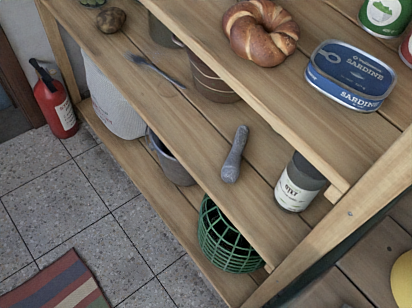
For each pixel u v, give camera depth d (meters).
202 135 0.804
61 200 1.346
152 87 0.868
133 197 1.381
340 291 0.448
